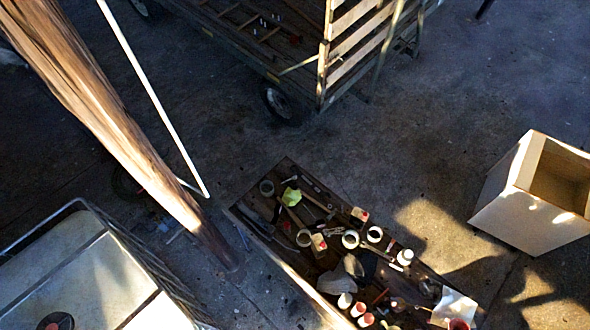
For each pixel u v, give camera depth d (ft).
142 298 6.126
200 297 9.586
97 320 6.019
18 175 11.486
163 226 9.943
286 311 9.422
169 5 11.679
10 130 12.408
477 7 16.299
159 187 4.942
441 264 10.122
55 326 5.808
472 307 6.900
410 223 10.760
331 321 8.704
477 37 15.223
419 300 6.958
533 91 13.628
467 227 10.715
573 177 9.418
